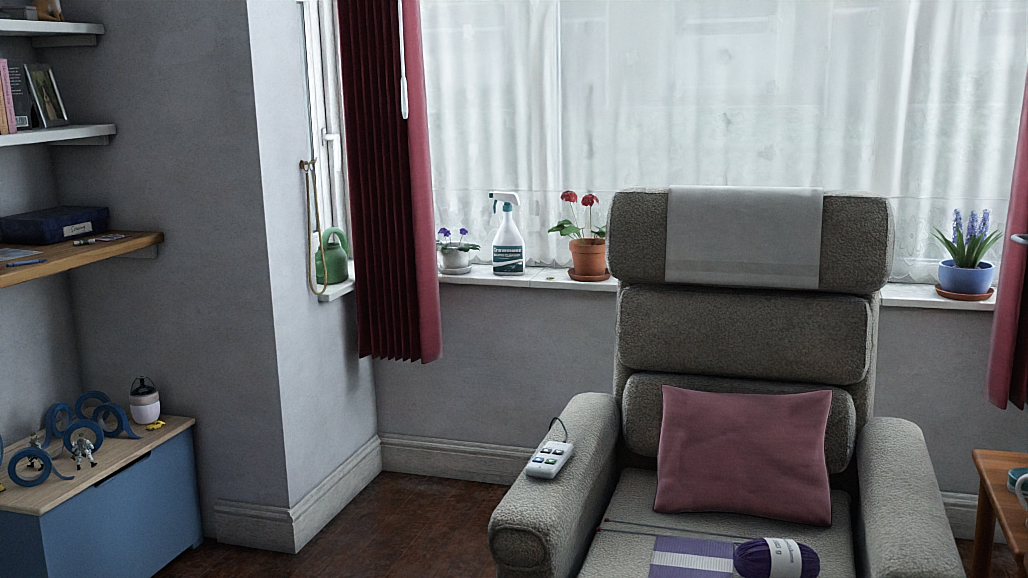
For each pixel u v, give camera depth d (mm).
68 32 2407
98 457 2456
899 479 1734
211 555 2734
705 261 2004
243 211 2533
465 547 2747
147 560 2568
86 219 2562
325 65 3111
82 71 2583
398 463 3259
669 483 1929
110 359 2792
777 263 1960
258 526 2748
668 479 1935
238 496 2767
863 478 1828
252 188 2507
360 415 3138
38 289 2660
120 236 2536
